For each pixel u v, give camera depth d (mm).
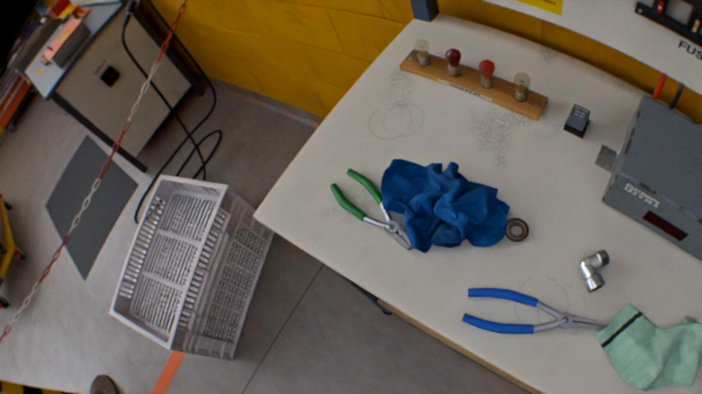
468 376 1332
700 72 374
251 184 1764
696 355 411
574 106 538
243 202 1402
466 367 1344
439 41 675
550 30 633
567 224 523
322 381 1415
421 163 593
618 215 512
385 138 619
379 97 651
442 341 1163
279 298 1552
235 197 1355
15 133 3027
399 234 552
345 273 558
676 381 414
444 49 666
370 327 1451
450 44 668
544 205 538
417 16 699
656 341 437
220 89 2056
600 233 509
